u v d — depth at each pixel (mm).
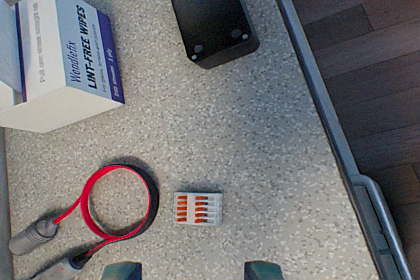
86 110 340
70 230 342
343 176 246
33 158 384
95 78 316
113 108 349
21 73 306
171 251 292
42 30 305
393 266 791
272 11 294
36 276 329
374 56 1113
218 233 277
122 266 126
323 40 1193
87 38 327
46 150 378
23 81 303
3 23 299
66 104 317
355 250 234
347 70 1140
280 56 283
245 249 266
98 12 361
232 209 276
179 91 319
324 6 1215
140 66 344
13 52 304
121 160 332
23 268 359
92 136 354
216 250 275
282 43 285
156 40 342
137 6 361
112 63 350
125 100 344
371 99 1093
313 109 264
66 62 289
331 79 1157
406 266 333
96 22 351
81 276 326
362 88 1110
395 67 1081
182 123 311
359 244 234
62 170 362
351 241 236
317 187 252
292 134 267
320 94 700
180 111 314
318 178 253
